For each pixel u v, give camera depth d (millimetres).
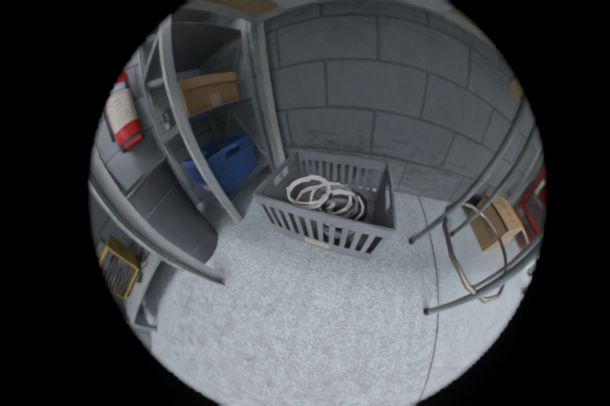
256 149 713
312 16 181
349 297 305
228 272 359
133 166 183
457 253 310
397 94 329
